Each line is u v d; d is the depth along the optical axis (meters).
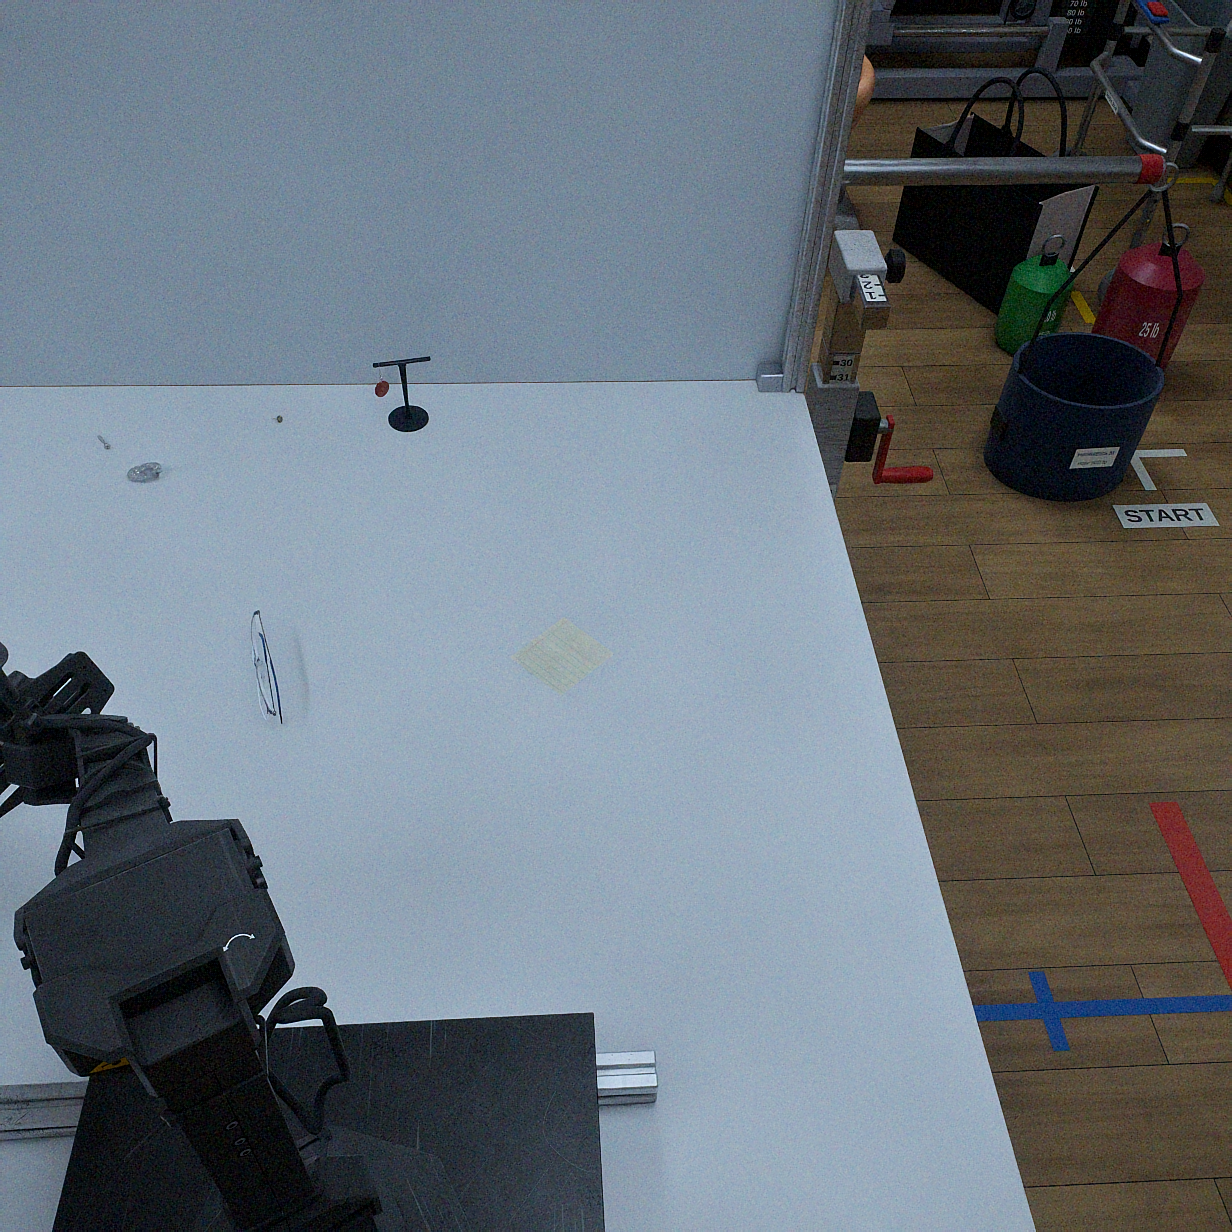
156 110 1.308
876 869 1.109
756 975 1.035
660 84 1.320
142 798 0.676
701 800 1.154
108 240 1.413
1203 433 2.730
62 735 0.830
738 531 1.411
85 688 0.914
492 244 1.445
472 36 1.272
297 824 1.122
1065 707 2.179
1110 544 2.474
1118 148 3.651
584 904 1.075
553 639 1.286
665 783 1.166
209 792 1.143
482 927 1.057
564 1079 0.933
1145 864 1.963
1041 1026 1.771
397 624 1.295
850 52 1.285
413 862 1.099
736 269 1.490
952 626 2.305
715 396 1.584
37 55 1.261
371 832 1.119
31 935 0.517
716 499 1.447
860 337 1.749
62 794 0.832
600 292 1.501
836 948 1.055
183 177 1.363
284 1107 0.912
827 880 1.100
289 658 1.258
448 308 1.504
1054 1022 1.775
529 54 1.288
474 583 1.340
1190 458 2.669
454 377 1.579
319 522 1.398
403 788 1.153
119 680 1.231
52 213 1.385
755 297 1.520
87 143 1.330
